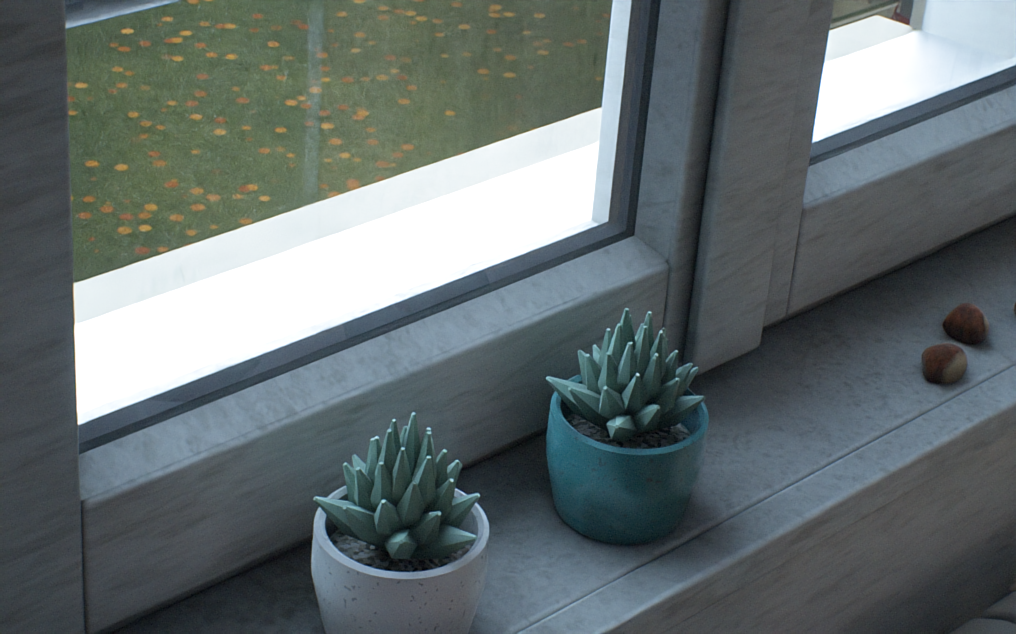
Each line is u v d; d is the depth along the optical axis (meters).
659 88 1.138
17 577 0.929
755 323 1.241
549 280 1.136
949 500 1.313
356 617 0.974
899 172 1.314
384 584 0.961
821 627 1.261
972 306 1.316
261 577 1.053
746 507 1.142
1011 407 1.257
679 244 1.179
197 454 0.981
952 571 1.357
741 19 1.114
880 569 1.284
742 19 1.114
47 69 0.831
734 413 1.222
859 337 1.310
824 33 1.195
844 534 1.233
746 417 1.219
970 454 1.243
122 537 0.964
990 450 1.325
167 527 0.982
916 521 1.292
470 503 0.983
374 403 1.050
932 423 1.229
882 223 1.324
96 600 0.969
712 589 1.095
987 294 1.372
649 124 1.149
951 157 1.351
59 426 0.910
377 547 0.996
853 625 1.289
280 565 1.063
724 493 1.150
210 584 1.047
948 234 1.388
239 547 1.023
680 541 1.110
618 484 1.071
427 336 1.079
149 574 0.987
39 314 0.878
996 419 1.248
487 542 0.991
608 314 1.159
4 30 0.809
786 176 1.227
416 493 0.961
